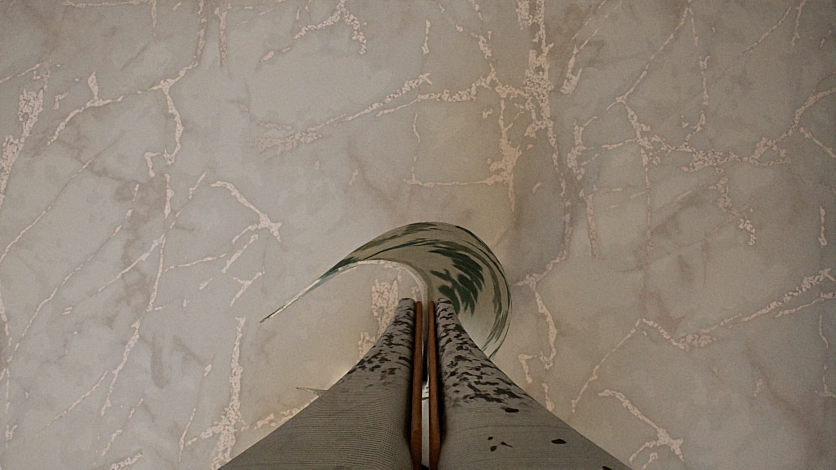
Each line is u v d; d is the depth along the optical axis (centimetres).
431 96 50.6
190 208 50.0
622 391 45.9
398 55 51.4
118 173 50.8
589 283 47.4
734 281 46.9
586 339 46.7
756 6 50.6
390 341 9.6
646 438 45.3
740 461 44.7
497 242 48.3
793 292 46.5
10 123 52.1
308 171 50.0
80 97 52.1
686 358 46.1
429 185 49.3
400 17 51.9
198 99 51.6
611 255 47.7
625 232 47.9
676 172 48.5
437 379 8.7
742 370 45.8
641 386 45.9
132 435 47.1
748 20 50.4
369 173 49.8
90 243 49.9
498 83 50.5
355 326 47.7
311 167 50.1
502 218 48.6
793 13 50.3
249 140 50.7
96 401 47.7
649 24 50.7
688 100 49.5
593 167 48.9
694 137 48.9
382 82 51.0
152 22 53.0
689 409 45.5
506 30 51.3
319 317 48.0
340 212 49.3
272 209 49.6
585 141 49.3
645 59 50.2
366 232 48.9
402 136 50.2
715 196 48.1
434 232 30.3
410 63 51.2
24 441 47.5
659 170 48.6
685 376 45.9
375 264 48.5
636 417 45.6
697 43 50.3
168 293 48.9
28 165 51.3
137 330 48.5
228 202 49.9
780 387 45.4
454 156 49.6
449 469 6.9
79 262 49.7
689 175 48.4
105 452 47.0
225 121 51.1
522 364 46.6
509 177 49.1
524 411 7.6
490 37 51.2
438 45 51.3
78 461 47.0
